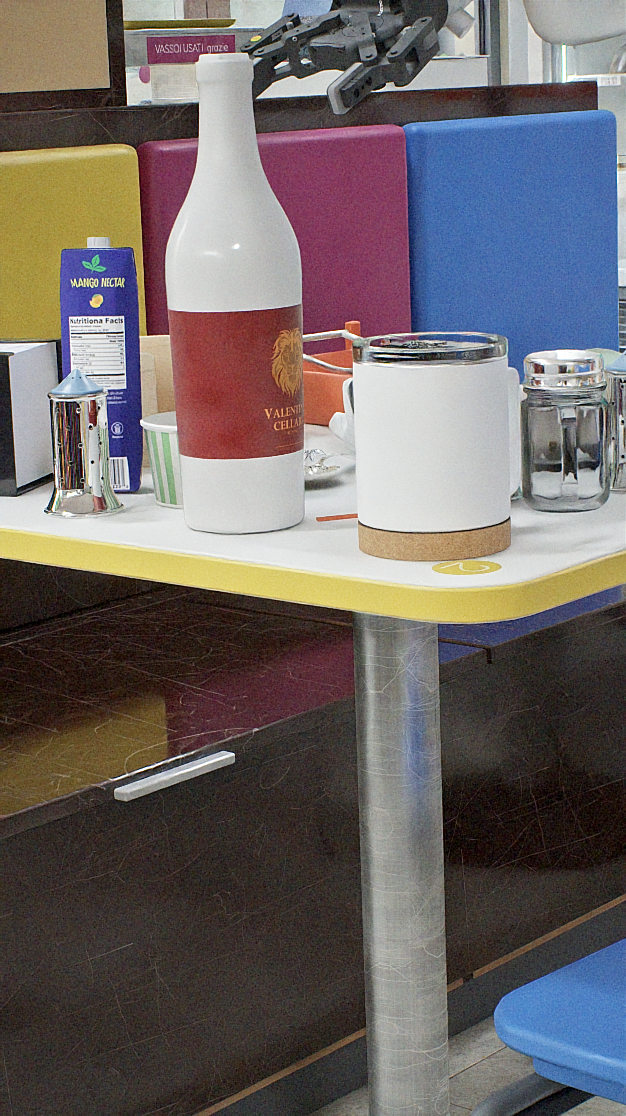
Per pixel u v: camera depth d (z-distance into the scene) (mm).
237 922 2226
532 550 1374
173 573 1418
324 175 2871
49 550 1484
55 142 2589
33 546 1493
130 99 29341
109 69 2687
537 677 2561
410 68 1716
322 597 1346
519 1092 1480
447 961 2489
